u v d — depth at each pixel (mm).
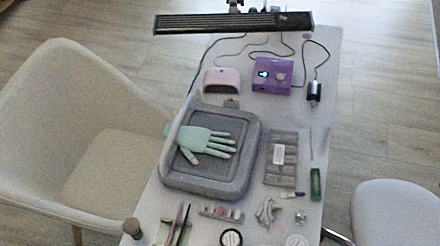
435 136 2046
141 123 1482
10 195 1042
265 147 1133
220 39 1453
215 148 1052
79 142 1451
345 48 2516
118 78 1378
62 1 2948
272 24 850
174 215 1003
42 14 2846
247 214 999
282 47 1417
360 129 2089
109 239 1730
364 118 2137
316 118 1198
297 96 1259
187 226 974
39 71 1258
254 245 947
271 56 1387
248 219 990
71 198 1347
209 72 1263
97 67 1362
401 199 1290
